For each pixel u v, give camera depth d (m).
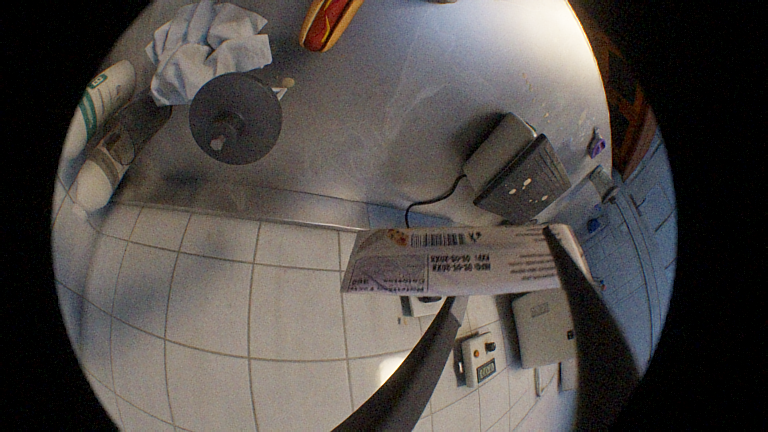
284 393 0.197
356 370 0.255
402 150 0.309
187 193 0.262
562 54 0.089
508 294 0.499
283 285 0.285
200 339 0.183
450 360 0.317
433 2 0.098
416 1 0.100
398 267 0.094
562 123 0.214
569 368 0.376
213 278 0.239
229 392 0.162
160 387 0.101
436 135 0.283
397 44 0.156
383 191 0.395
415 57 0.171
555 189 0.252
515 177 0.226
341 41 0.149
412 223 0.446
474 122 0.256
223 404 0.146
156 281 0.182
